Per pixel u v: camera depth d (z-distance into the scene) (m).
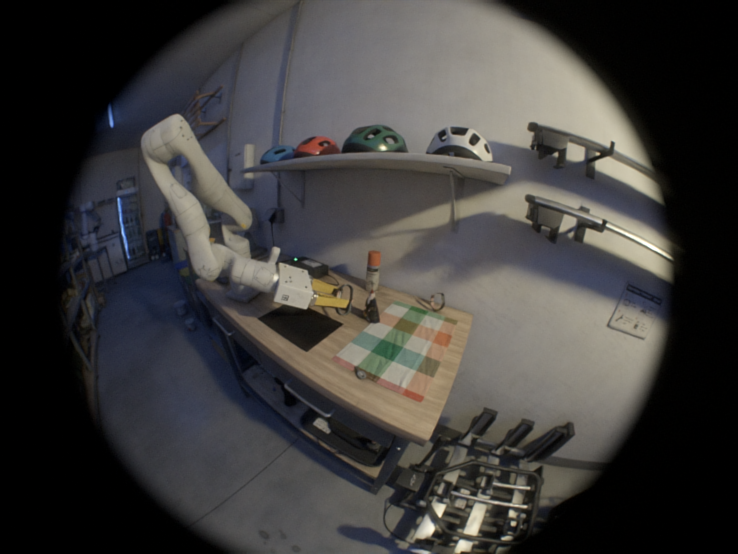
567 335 0.567
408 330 0.666
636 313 0.358
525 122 0.448
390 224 0.848
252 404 1.184
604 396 0.472
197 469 0.644
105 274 2.235
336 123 0.807
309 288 0.537
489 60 0.404
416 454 0.966
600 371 0.485
